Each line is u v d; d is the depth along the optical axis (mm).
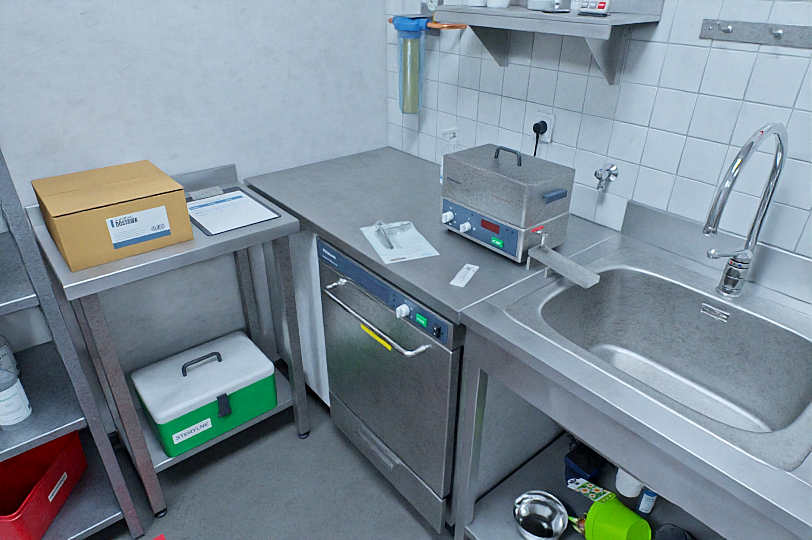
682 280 1293
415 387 1427
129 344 1866
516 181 1268
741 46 1163
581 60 1461
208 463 1923
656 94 1336
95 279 1283
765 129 970
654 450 901
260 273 2098
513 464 1685
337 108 2032
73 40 1433
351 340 1638
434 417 1400
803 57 1088
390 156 2134
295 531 1694
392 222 1578
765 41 1123
